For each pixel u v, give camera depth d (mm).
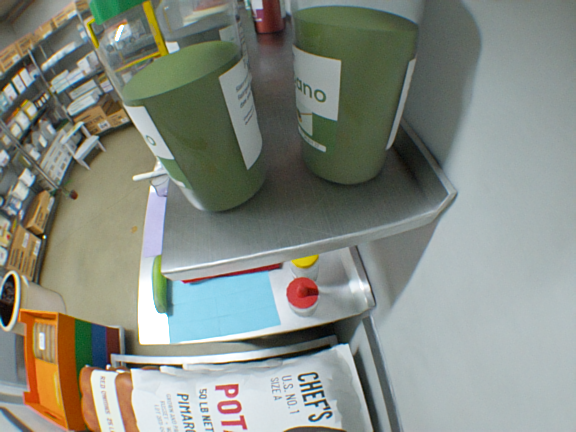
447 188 165
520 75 75
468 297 161
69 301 1364
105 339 982
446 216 186
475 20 86
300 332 1257
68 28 1393
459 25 102
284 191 212
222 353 1203
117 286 1457
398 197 199
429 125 181
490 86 101
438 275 210
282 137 253
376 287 414
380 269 380
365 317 498
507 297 114
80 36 1577
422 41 147
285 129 261
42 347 645
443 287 202
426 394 229
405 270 287
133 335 1250
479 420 110
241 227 195
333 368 514
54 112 1973
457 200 167
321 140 174
